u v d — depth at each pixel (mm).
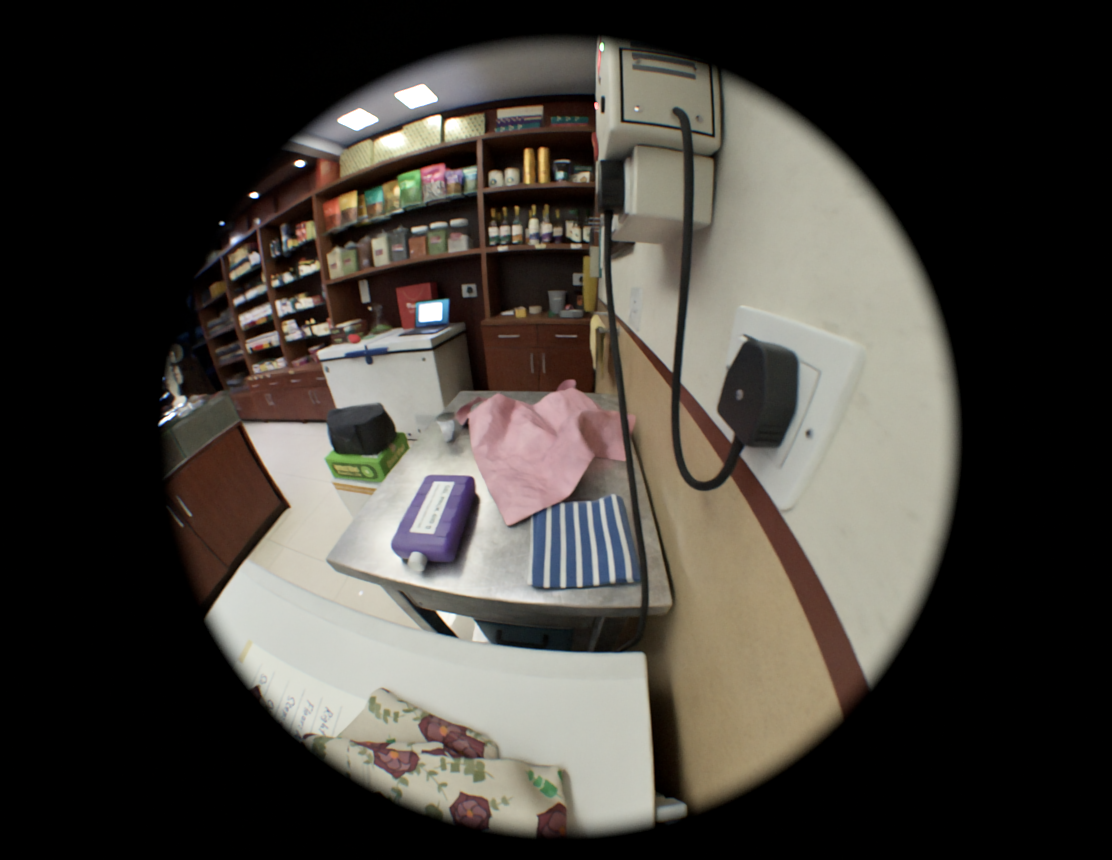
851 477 90
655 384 445
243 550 970
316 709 141
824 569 97
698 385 278
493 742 158
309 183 1316
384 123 1133
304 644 198
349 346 1682
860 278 74
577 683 211
